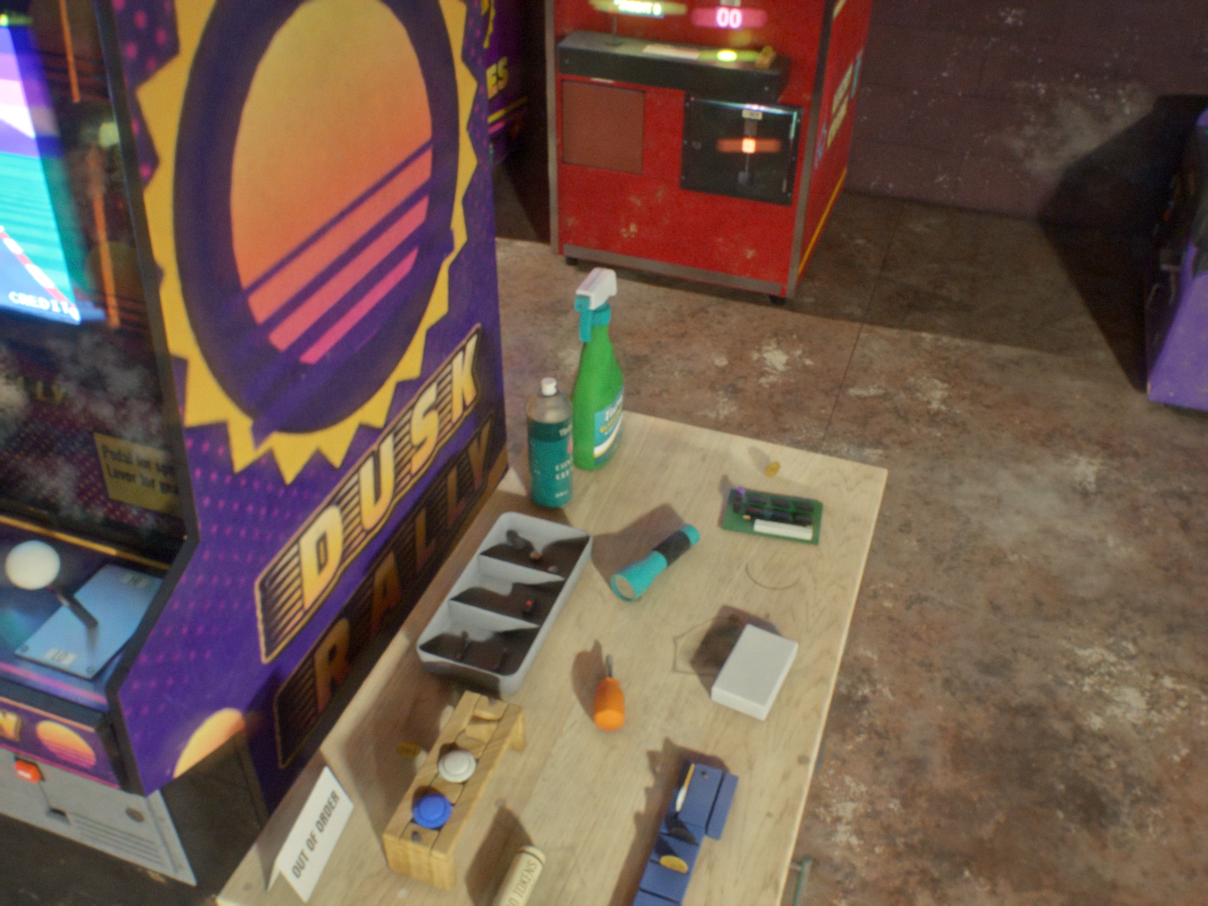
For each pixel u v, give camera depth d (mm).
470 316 1514
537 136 4403
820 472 1458
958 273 3607
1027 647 2340
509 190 4065
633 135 3577
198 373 979
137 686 996
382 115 1178
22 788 1461
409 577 1514
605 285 1325
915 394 3066
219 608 1092
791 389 3079
